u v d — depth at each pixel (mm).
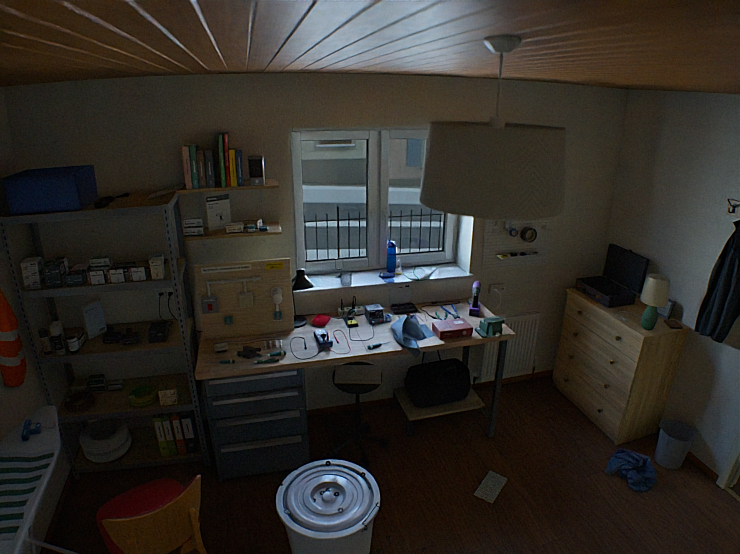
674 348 3009
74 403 2767
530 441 3279
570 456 3114
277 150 2855
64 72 1800
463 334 2968
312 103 2813
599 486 2832
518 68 2021
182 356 3143
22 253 2511
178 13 754
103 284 2457
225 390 2650
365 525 1983
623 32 858
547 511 2666
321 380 3496
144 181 2706
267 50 1423
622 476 2886
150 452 2974
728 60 1071
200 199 2819
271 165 2876
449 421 3514
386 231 3478
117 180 2661
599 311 3271
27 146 2454
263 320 2960
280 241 3055
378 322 3138
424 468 3046
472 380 3884
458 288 3536
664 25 735
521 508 2699
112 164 2623
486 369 3761
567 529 2528
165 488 2224
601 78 2333
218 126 2716
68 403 2698
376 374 3024
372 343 2892
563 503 2718
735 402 2644
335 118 2880
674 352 3024
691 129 2838
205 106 2658
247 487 2856
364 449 3103
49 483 2482
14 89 2333
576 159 3430
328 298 3283
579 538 2461
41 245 2640
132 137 2605
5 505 1561
